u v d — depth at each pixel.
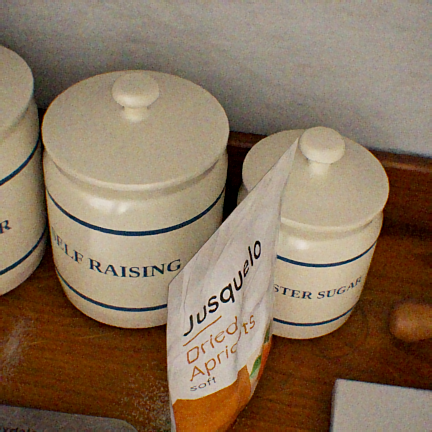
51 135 0.519
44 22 0.614
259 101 0.643
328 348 0.594
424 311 0.571
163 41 0.615
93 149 0.506
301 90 0.631
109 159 0.501
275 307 0.572
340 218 0.516
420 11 0.567
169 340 0.413
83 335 0.589
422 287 0.642
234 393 0.485
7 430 0.507
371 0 0.567
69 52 0.632
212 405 0.478
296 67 0.616
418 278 0.649
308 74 0.619
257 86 0.633
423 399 0.540
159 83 0.561
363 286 0.596
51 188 0.531
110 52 0.627
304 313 0.570
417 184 0.651
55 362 0.570
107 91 0.547
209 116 0.540
